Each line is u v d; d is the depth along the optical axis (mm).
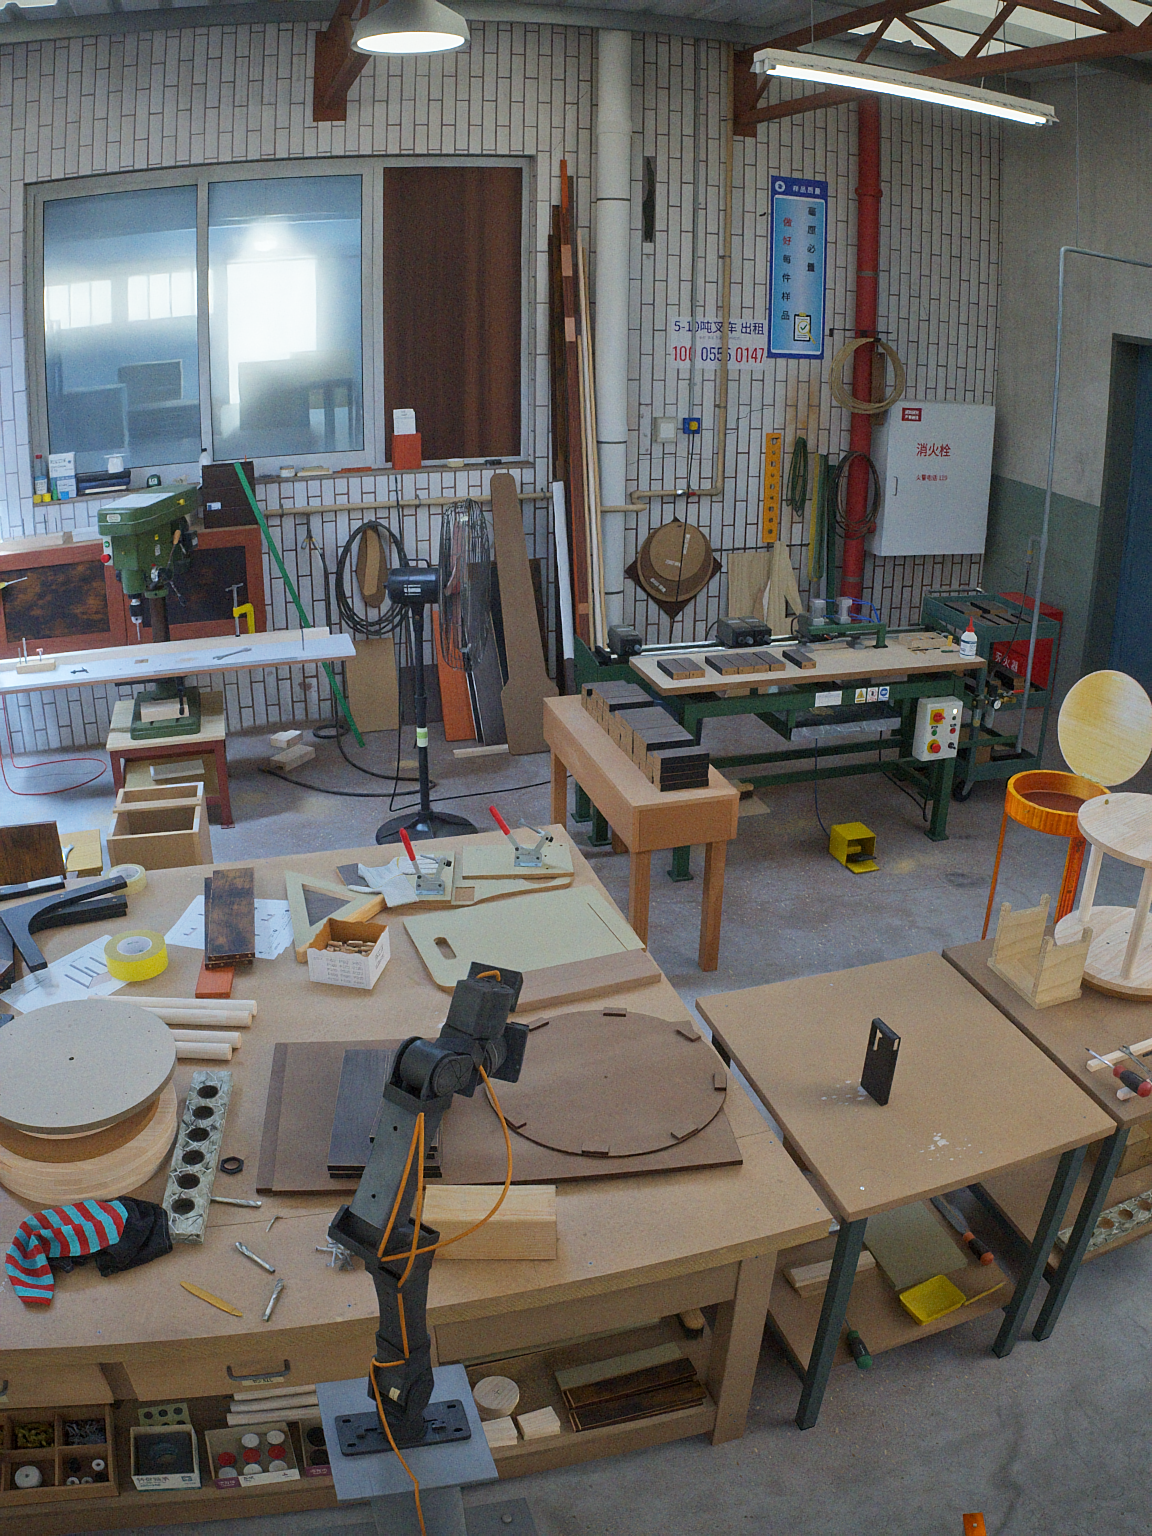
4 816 4872
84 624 5052
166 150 4709
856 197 5768
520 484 5844
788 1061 2248
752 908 4271
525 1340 1824
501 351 5671
